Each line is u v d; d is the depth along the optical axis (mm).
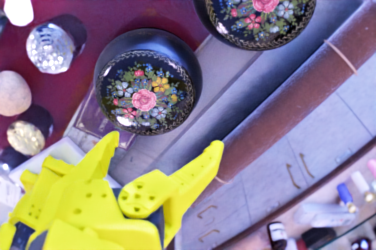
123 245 122
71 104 528
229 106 301
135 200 124
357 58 205
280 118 247
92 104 379
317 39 252
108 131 410
